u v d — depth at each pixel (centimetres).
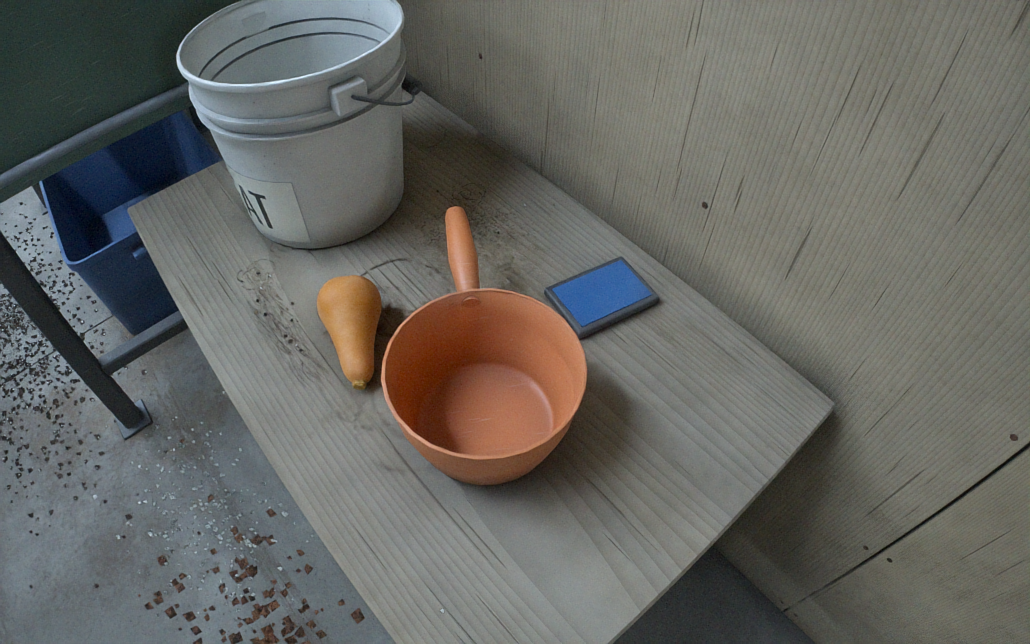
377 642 92.9
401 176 76.9
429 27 88.8
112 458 110.1
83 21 64.9
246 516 105.0
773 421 60.7
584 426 60.1
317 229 70.8
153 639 89.9
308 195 66.1
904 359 54.7
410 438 50.3
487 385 62.4
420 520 53.8
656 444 59.0
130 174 152.2
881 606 74.5
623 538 53.2
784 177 55.8
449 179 82.4
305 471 56.2
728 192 62.5
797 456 74.7
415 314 55.5
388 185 73.1
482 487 56.0
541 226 77.2
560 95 74.9
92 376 99.8
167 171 159.7
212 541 101.6
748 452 58.6
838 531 74.9
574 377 55.5
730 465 57.7
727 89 55.5
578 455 58.2
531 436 59.0
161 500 105.6
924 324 51.0
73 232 127.3
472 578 50.7
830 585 82.0
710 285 72.1
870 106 45.0
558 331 56.5
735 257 66.5
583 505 55.1
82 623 89.9
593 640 47.7
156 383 121.4
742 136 57.2
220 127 59.5
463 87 90.7
